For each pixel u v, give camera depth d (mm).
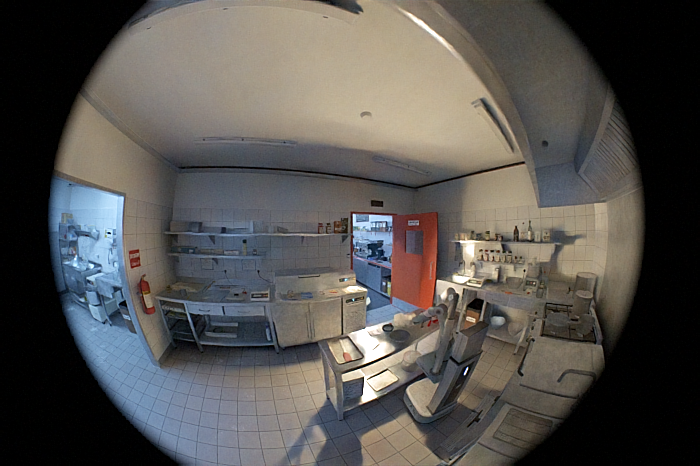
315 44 542
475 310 1766
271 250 2433
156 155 979
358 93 981
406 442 417
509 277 1608
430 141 1608
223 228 1988
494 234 2030
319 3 263
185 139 1139
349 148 1924
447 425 471
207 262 1959
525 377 251
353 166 2553
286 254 2532
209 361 1129
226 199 2150
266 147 1754
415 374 1163
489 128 1094
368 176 3071
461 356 628
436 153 1890
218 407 540
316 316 1967
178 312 1267
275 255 2455
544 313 692
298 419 713
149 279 996
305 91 937
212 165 1996
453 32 64
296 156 2104
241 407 667
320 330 1973
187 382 626
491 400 514
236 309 1534
